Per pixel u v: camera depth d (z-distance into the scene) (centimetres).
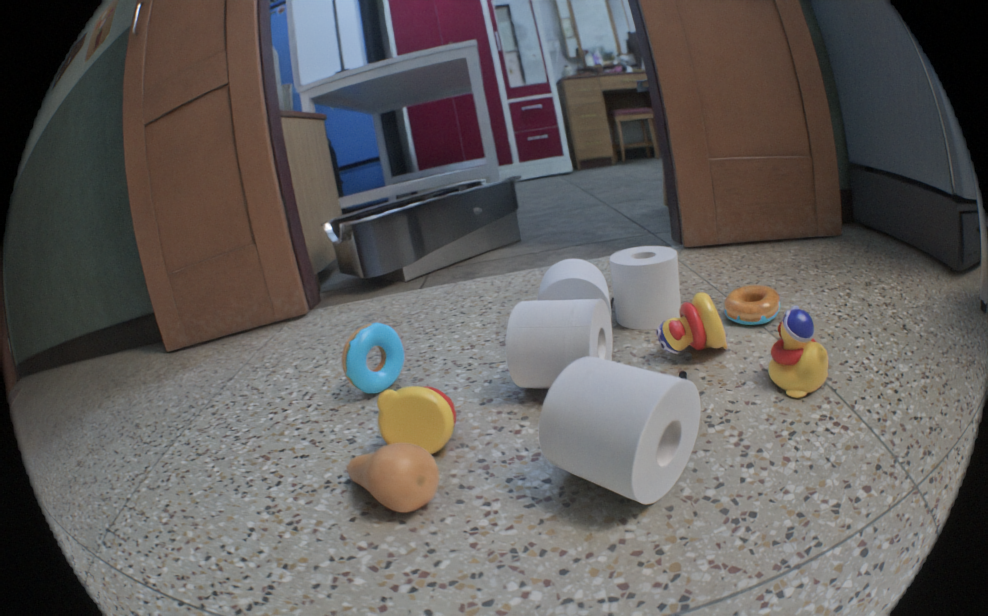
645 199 184.2
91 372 107.9
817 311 63.1
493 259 131.3
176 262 102.3
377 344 67.2
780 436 40.4
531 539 36.8
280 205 104.8
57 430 66.3
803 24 77.4
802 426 40.4
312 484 48.5
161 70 85.6
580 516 38.3
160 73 85.8
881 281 66.3
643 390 35.8
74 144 99.1
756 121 92.4
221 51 89.4
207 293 105.8
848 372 45.7
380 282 131.5
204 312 106.9
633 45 338.2
